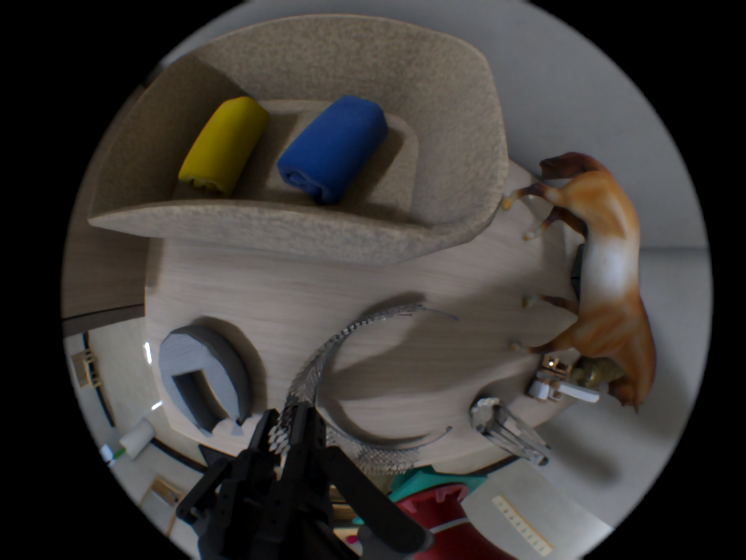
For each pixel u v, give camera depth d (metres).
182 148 0.066
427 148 0.108
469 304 0.158
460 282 0.154
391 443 0.152
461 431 0.171
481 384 0.170
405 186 0.129
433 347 0.153
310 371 0.111
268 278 0.120
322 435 0.090
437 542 0.136
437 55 0.053
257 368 0.122
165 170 0.060
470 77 0.053
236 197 0.103
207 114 0.068
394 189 0.130
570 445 0.269
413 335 0.148
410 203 0.127
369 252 0.051
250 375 0.120
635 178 0.065
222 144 0.065
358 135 0.084
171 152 0.057
